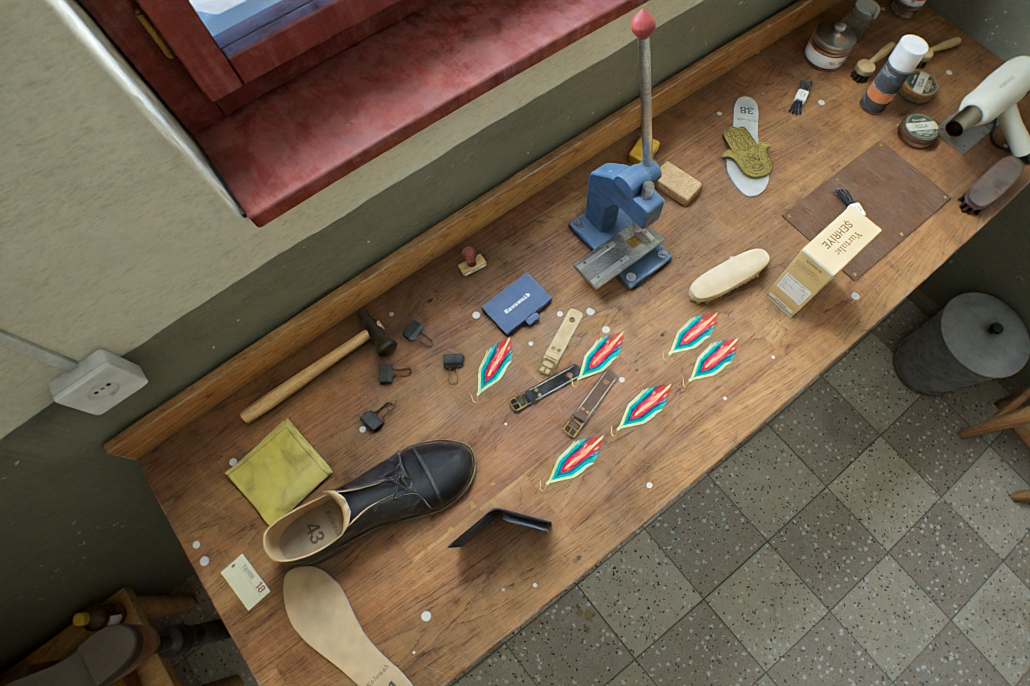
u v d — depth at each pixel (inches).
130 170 22.00
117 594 50.60
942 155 43.16
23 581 39.64
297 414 36.60
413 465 33.24
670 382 36.90
